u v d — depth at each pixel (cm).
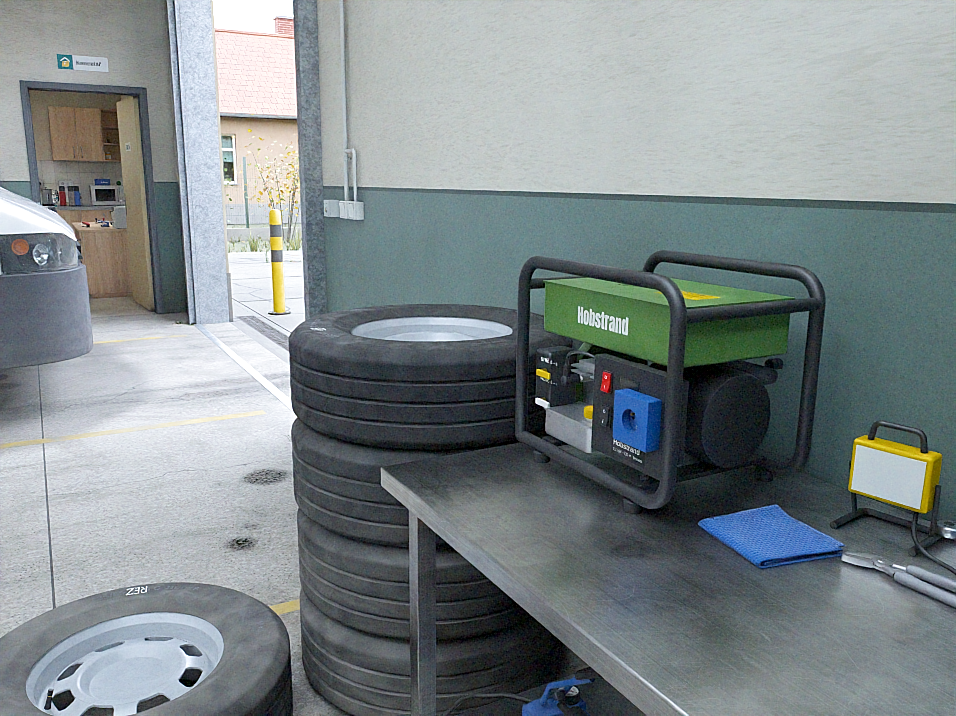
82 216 1041.7
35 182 692.9
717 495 139.6
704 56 163.0
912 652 93.1
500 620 184.3
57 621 190.9
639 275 124.0
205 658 187.1
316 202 380.9
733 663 90.7
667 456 122.4
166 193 747.3
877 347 135.6
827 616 100.7
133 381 509.9
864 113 133.4
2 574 260.5
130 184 789.0
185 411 445.2
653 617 100.2
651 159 179.8
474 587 179.6
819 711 82.5
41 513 308.2
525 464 154.1
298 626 231.9
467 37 246.6
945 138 122.1
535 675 195.3
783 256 150.7
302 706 196.6
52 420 426.4
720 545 120.3
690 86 167.2
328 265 385.3
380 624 181.3
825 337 144.4
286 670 179.9
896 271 131.2
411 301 303.5
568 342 190.5
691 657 91.8
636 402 124.7
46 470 353.5
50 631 187.5
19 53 669.9
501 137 235.0
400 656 182.0
